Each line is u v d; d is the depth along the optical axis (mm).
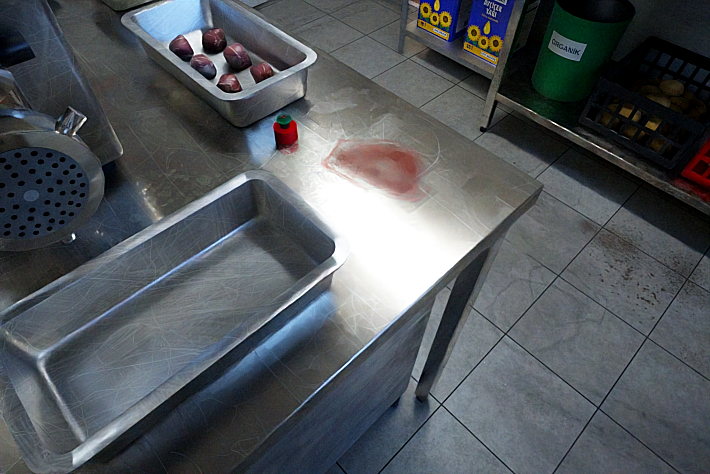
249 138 661
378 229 562
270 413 424
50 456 339
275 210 536
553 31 1720
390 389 1106
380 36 2579
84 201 393
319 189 602
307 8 2762
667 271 1628
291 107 708
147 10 755
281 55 729
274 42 726
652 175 1614
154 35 783
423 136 672
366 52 2474
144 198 585
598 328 1484
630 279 1604
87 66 764
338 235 473
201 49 796
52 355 450
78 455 340
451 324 917
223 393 435
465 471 1216
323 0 2829
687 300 1556
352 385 814
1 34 430
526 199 599
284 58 728
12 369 391
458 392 1346
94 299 457
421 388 1243
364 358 486
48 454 340
